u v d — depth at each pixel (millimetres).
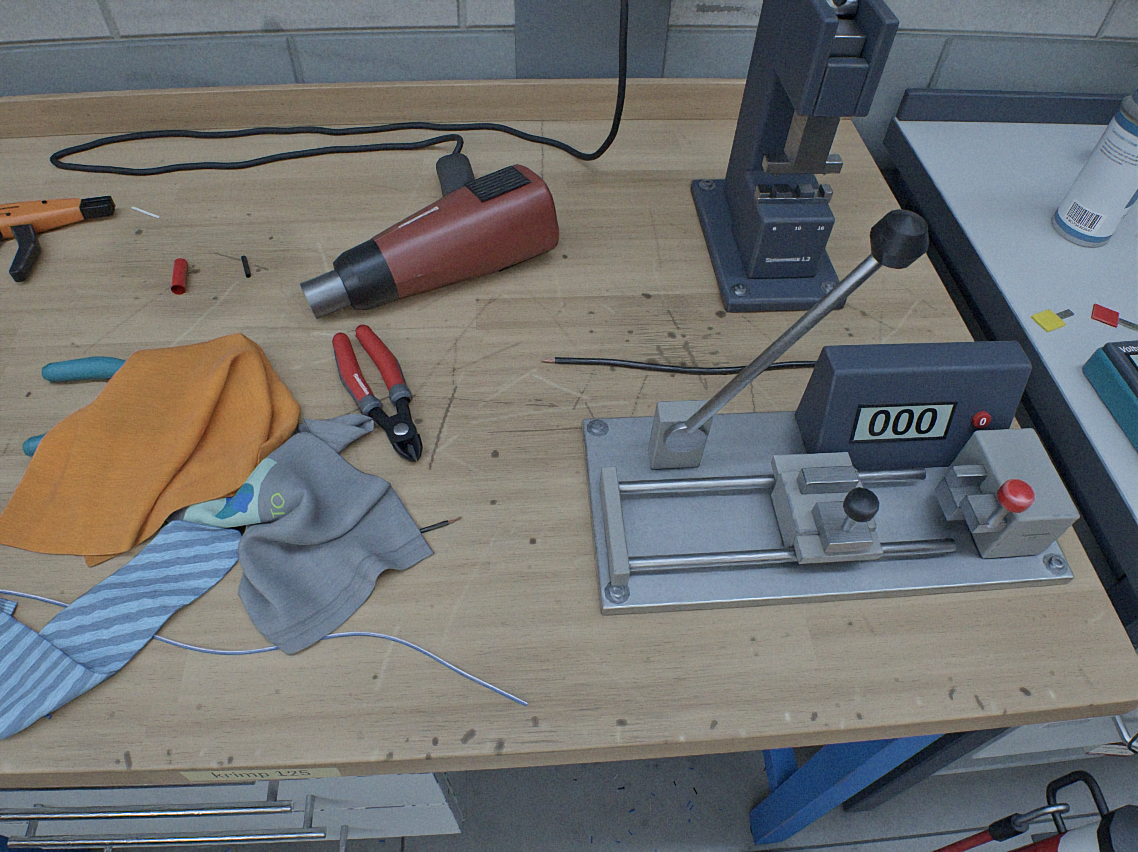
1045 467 547
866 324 733
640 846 1242
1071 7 891
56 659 499
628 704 504
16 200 822
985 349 578
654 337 714
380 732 488
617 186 859
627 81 909
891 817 1276
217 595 543
